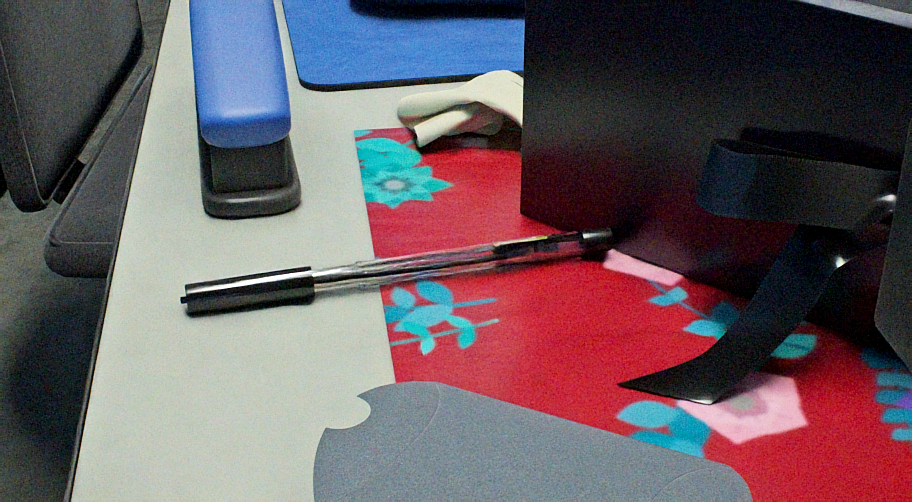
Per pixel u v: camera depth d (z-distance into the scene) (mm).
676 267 420
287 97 459
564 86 422
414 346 383
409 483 307
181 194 478
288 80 583
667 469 311
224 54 470
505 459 312
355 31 631
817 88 360
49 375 1666
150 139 524
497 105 498
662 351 380
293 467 334
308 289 405
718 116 386
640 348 382
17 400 1614
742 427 346
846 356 377
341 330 394
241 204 457
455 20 646
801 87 363
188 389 365
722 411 353
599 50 407
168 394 363
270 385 367
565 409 355
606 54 405
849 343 383
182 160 505
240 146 451
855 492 321
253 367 376
